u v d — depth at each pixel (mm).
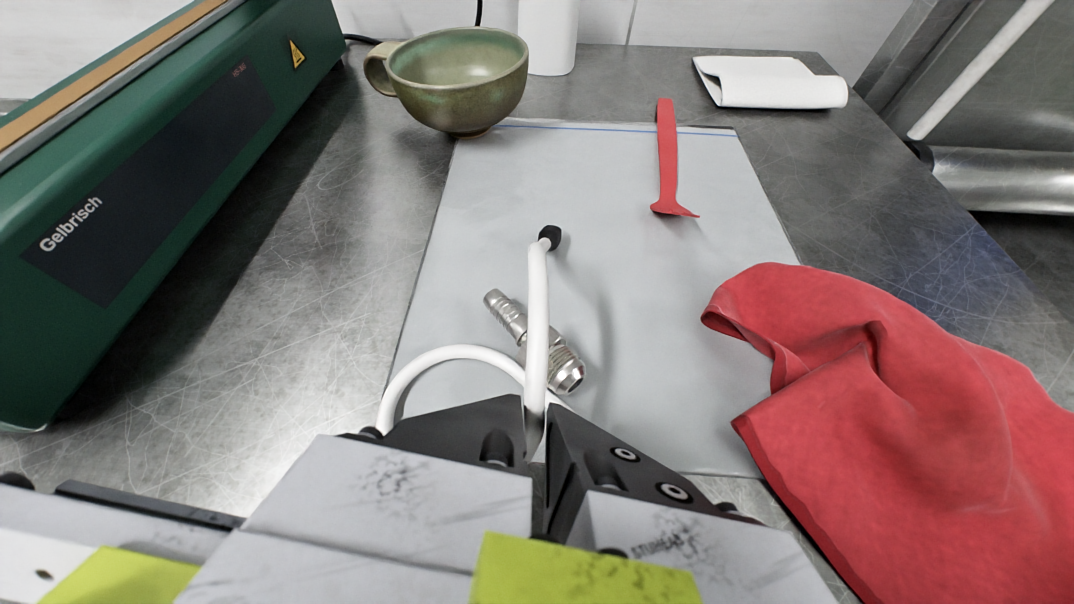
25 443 170
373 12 441
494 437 93
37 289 157
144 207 199
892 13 407
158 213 207
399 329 206
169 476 162
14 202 153
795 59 392
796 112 342
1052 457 158
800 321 178
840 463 158
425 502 61
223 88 244
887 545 146
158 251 208
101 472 163
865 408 157
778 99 333
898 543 147
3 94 556
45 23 471
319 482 60
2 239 146
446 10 435
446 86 245
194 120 225
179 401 182
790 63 386
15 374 152
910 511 153
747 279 206
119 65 214
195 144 227
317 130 323
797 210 264
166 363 194
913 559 144
